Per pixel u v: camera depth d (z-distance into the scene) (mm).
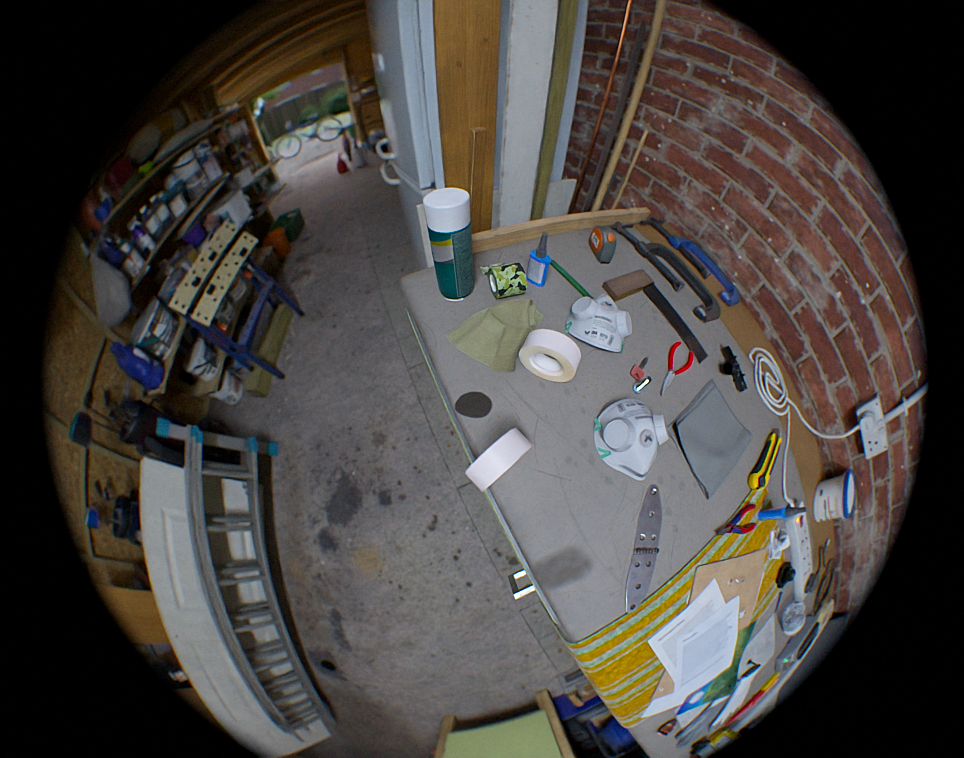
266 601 790
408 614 920
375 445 1279
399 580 998
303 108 6019
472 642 861
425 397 1390
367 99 2637
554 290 468
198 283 726
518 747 294
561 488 328
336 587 951
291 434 1285
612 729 295
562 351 323
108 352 410
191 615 315
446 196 297
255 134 2059
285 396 1382
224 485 888
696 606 222
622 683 178
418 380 1430
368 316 1616
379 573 1007
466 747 325
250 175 1144
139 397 604
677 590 245
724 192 387
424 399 1385
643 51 239
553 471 338
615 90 437
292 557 992
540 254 408
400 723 534
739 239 420
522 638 869
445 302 454
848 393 206
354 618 882
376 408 1361
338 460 1238
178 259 699
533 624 903
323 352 1508
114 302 292
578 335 404
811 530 223
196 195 663
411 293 465
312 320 1618
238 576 724
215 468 784
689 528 290
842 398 227
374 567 1019
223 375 1233
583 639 230
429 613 929
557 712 528
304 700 454
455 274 395
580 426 364
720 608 208
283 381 1424
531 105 442
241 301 1361
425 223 754
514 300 416
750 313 477
